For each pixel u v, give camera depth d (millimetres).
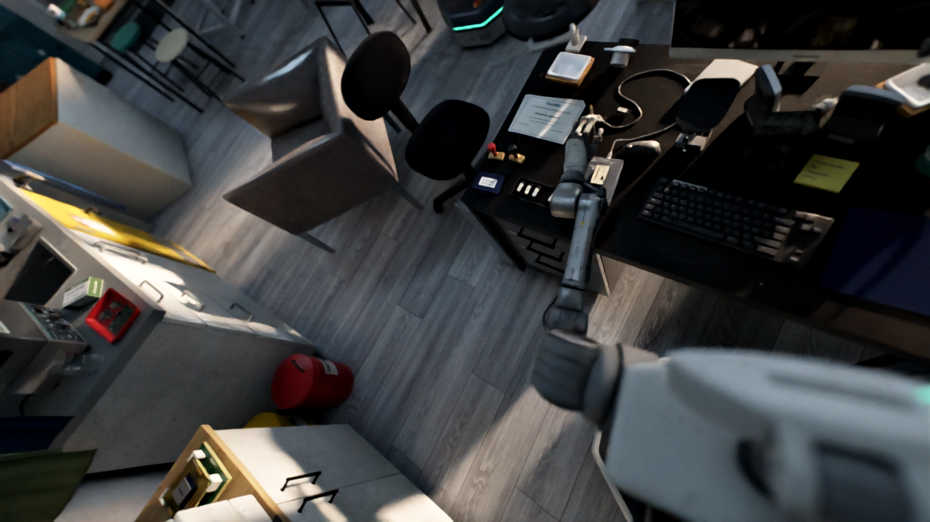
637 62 1260
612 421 553
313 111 2199
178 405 1680
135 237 2526
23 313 1520
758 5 889
